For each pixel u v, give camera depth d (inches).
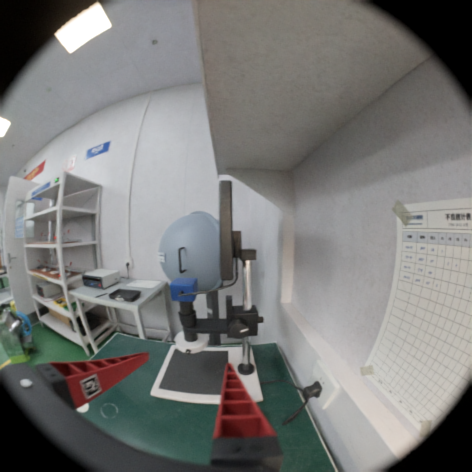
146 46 22.11
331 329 10.60
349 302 9.02
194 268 31.98
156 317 58.70
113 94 43.14
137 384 11.67
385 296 5.87
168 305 58.71
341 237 10.45
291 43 2.67
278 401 11.03
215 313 45.03
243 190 57.97
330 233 11.92
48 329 32.90
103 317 57.17
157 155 55.15
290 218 19.56
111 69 26.26
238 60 4.05
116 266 56.56
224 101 7.18
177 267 32.02
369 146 6.27
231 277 10.36
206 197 57.37
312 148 12.40
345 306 9.39
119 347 17.64
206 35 2.44
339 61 2.84
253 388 12.83
